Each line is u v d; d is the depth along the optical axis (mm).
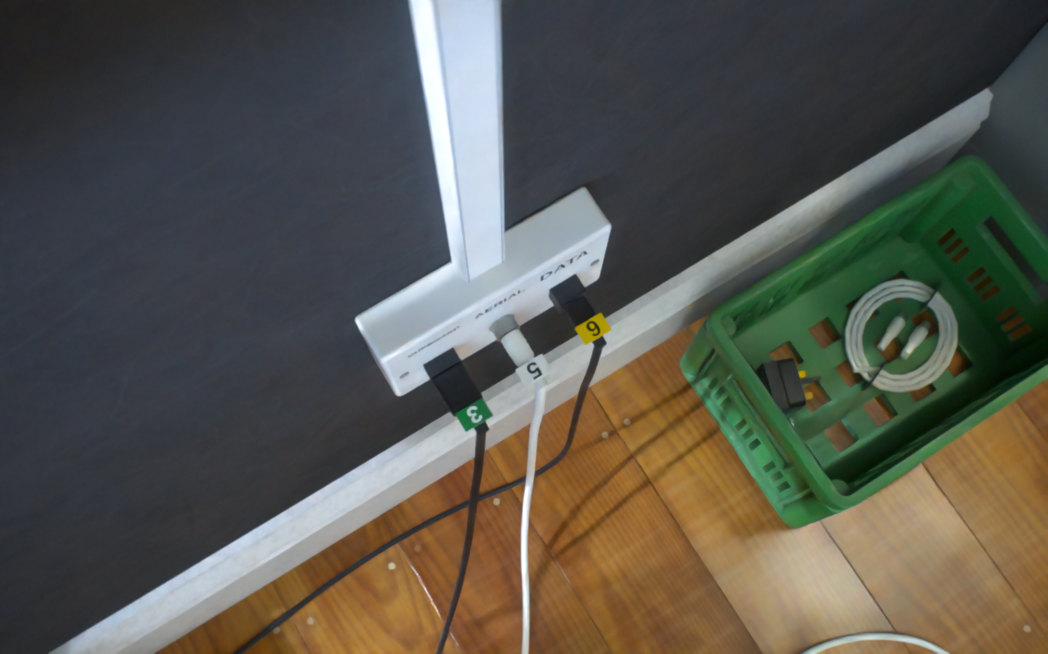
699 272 923
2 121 276
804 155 804
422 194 467
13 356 387
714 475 1027
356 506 907
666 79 511
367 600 990
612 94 490
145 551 726
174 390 503
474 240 507
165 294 412
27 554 591
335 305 525
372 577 996
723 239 902
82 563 666
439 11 317
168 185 346
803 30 560
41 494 523
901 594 999
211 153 344
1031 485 1030
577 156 534
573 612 990
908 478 1030
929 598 999
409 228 492
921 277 1074
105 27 267
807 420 1031
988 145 1019
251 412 595
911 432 1030
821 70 640
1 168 292
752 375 880
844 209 990
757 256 955
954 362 1062
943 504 1023
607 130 526
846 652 984
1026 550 1012
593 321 599
